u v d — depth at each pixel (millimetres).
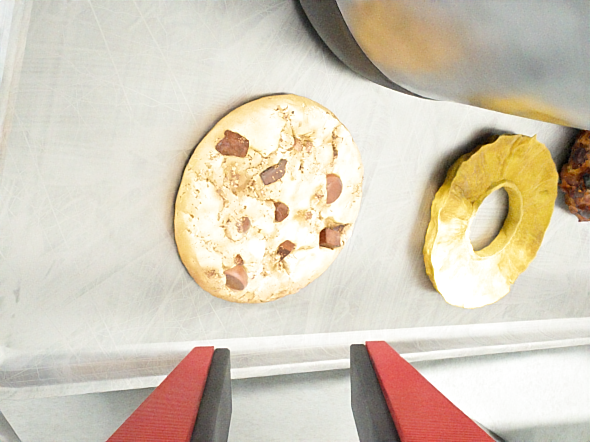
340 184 286
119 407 633
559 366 703
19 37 207
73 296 253
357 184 297
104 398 640
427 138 326
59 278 248
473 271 363
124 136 246
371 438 82
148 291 269
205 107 259
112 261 257
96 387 255
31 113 226
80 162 240
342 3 244
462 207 340
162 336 279
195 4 246
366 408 86
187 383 90
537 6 196
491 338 391
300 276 292
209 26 251
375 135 308
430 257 342
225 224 264
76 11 225
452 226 342
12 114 223
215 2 249
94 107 237
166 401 84
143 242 262
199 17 248
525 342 400
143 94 245
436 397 83
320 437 666
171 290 275
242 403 689
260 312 302
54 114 230
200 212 259
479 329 389
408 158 323
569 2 191
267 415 680
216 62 256
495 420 750
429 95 272
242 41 260
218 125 261
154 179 257
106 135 242
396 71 258
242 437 635
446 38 223
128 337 270
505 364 744
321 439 663
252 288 282
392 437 76
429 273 348
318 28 266
